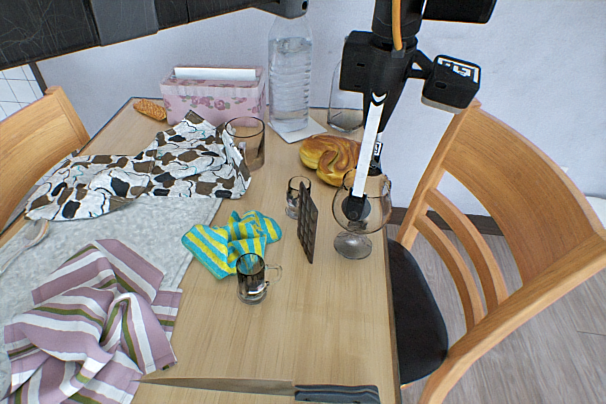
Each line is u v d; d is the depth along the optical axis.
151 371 0.460
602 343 1.200
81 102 1.525
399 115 1.285
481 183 0.722
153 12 0.122
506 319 0.597
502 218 0.667
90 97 1.498
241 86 0.839
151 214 0.680
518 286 1.373
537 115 1.191
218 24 1.194
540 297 0.539
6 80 1.525
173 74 0.911
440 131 1.295
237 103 0.851
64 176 0.754
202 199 0.705
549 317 1.276
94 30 0.116
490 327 0.632
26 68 1.463
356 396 0.415
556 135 1.223
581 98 1.129
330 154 0.723
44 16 0.106
